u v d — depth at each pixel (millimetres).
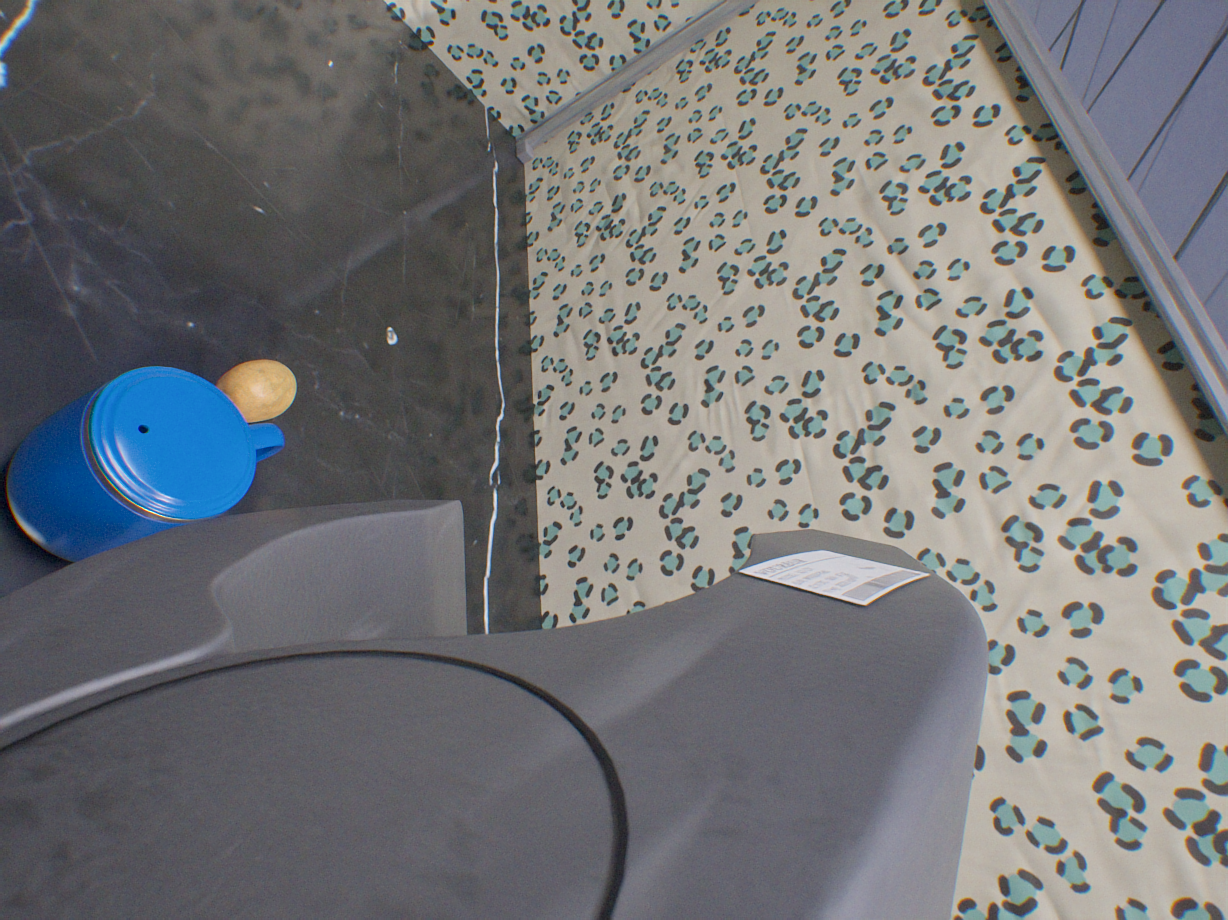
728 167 794
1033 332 550
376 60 788
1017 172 604
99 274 448
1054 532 495
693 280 763
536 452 801
